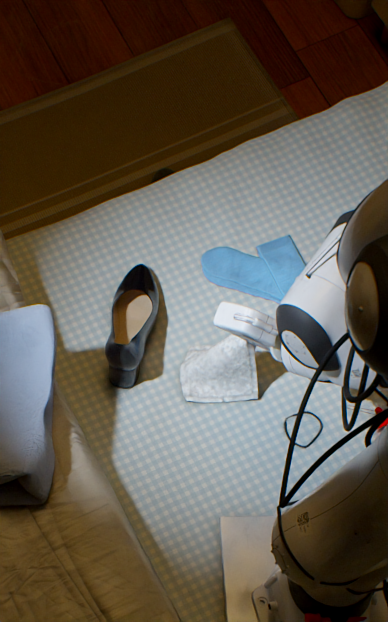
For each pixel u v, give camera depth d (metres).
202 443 1.378
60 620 1.135
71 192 2.196
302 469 1.361
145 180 2.213
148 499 1.339
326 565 0.899
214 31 2.382
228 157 1.580
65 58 2.351
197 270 1.492
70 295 1.471
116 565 1.156
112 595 1.141
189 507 1.338
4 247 1.371
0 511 1.192
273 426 1.390
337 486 0.878
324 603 1.121
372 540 0.861
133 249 1.505
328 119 1.609
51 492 1.193
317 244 1.515
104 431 1.383
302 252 1.509
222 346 1.336
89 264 1.494
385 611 1.268
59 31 2.381
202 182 1.556
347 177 1.565
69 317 1.456
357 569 0.906
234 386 1.392
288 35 2.390
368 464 0.819
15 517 1.187
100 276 1.486
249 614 1.262
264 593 1.263
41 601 1.143
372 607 1.259
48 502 1.189
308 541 0.896
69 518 1.175
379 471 0.794
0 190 2.193
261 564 1.289
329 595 1.088
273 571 1.273
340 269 0.838
